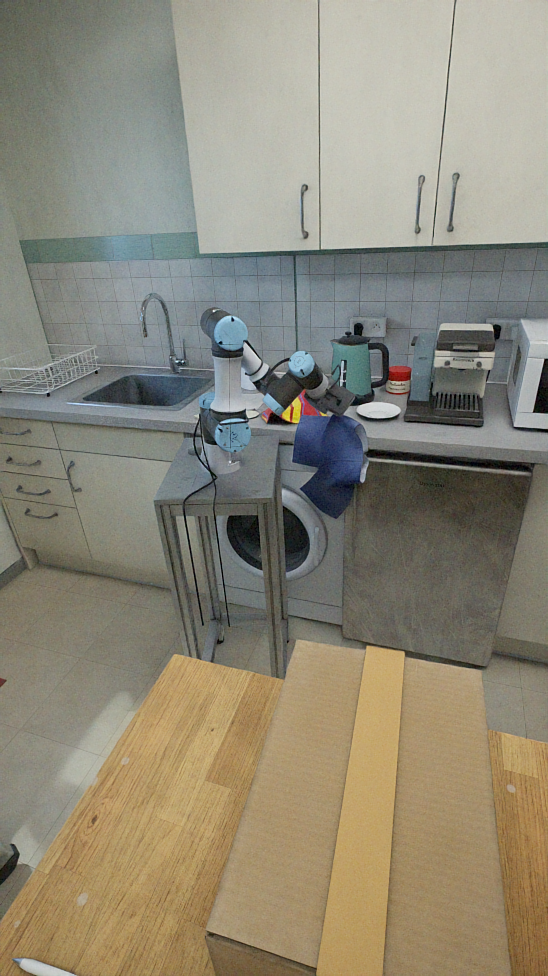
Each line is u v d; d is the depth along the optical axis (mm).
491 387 1893
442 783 494
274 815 476
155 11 1703
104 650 2050
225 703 771
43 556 2563
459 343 1483
